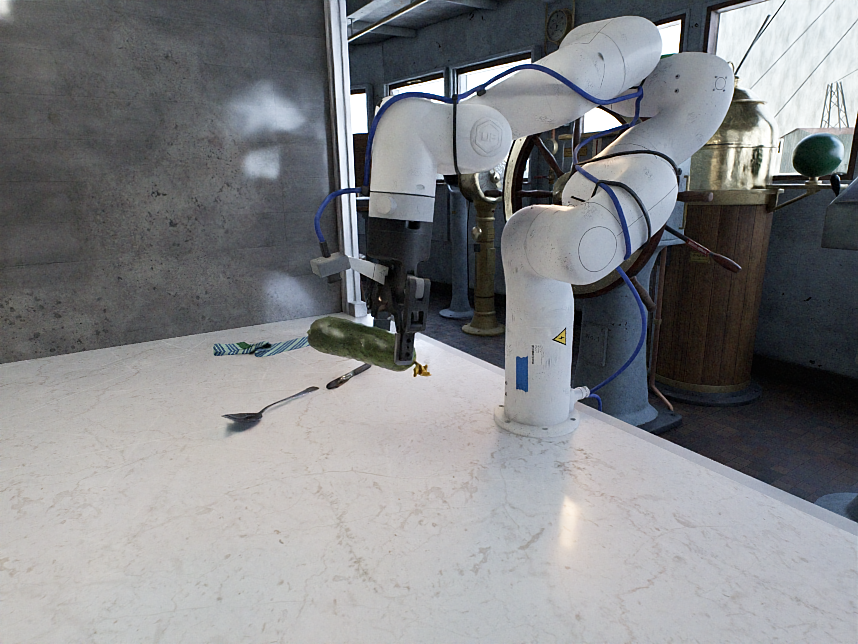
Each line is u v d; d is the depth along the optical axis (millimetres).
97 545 543
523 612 449
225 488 640
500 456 702
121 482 657
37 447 749
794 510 579
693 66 710
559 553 519
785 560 504
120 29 1101
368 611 453
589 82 644
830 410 2491
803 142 2199
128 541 548
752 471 1992
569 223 633
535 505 596
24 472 684
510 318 753
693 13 2966
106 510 601
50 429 804
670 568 496
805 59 2598
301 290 1419
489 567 502
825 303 2645
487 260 3716
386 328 691
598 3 3458
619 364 2267
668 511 581
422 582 485
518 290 733
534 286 730
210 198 1256
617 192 639
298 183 1358
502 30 4130
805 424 2356
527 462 686
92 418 840
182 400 903
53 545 544
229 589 481
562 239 632
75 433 790
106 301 1186
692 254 2484
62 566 514
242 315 1350
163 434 782
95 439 770
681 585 476
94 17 1074
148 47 1132
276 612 454
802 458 2076
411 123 575
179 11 1149
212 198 1258
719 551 518
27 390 961
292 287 1404
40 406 889
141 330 1234
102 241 1159
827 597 459
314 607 459
